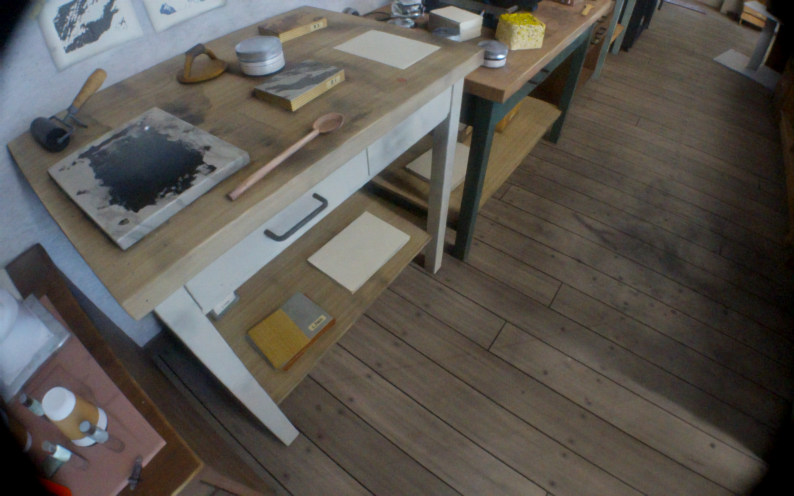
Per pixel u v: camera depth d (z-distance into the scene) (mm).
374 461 1049
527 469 1027
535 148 2059
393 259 1264
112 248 465
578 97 2457
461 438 1090
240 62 756
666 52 3085
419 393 1182
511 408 1146
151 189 512
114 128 665
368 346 1290
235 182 550
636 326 1326
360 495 988
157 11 816
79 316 663
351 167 728
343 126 649
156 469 496
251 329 1068
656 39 3295
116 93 763
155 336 1242
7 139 669
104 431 474
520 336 1311
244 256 599
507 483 1004
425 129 903
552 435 1088
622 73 2738
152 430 532
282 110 687
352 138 627
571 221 1684
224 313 1122
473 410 1145
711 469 983
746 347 1247
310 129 643
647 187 1845
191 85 769
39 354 588
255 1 1013
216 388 1186
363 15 1334
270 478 1012
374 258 1250
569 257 1546
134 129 622
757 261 1515
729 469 973
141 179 528
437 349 1281
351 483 1009
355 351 1278
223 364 665
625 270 1497
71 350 614
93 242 472
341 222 1381
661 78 2711
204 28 934
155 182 522
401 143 841
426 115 876
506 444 1075
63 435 513
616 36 2663
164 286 449
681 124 2264
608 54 2979
